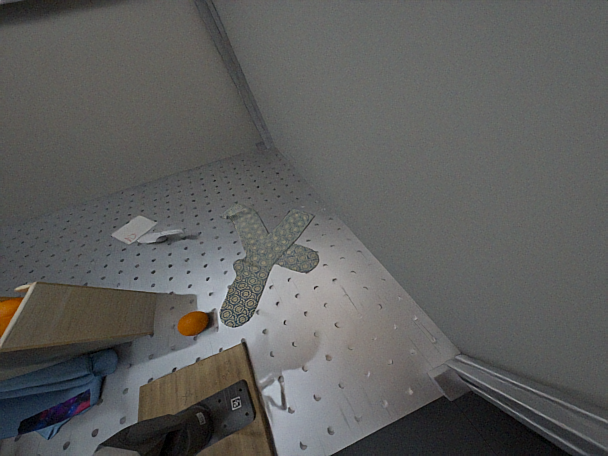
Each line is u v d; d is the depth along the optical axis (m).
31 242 0.735
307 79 0.291
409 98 0.159
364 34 0.163
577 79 0.084
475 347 0.301
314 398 0.351
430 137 0.163
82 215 0.801
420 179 0.201
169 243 0.642
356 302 0.443
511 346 0.223
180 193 0.806
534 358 0.201
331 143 0.345
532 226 0.132
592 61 0.078
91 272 0.604
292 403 0.350
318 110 0.317
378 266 0.490
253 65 0.497
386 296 0.443
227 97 0.728
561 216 0.115
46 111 0.584
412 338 0.386
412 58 0.139
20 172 0.687
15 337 0.275
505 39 0.095
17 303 0.321
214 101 0.723
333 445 0.311
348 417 0.329
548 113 0.096
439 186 0.184
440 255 0.245
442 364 0.354
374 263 0.497
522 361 0.221
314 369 0.376
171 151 0.819
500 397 0.232
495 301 0.205
